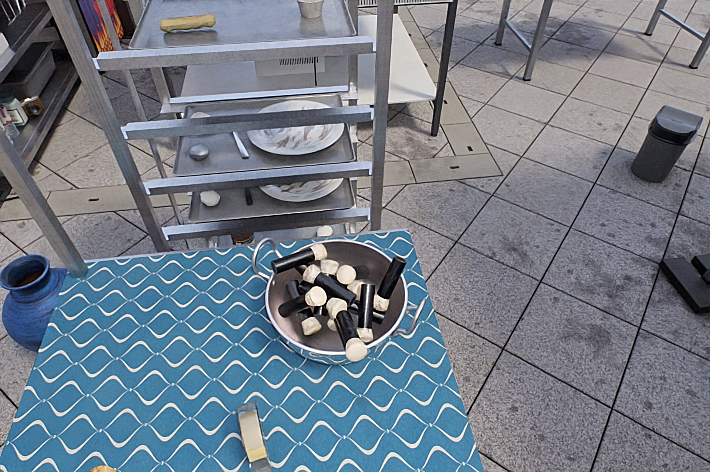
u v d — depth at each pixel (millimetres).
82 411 748
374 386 776
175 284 924
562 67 3387
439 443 712
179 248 2171
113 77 3299
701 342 1823
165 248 1164
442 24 3915
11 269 1559
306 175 1095
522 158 2639
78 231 2249
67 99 3095
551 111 2979
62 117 2942
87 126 2871
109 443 713
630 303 1951
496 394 1679
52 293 1573
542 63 3430
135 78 3288
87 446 710
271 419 738
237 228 1183
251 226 1185
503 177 2524
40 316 1551
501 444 1558
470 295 1981
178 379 785
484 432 1586
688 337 1839
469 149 2718
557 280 2036
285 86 2747
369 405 754
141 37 935
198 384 779
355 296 805
